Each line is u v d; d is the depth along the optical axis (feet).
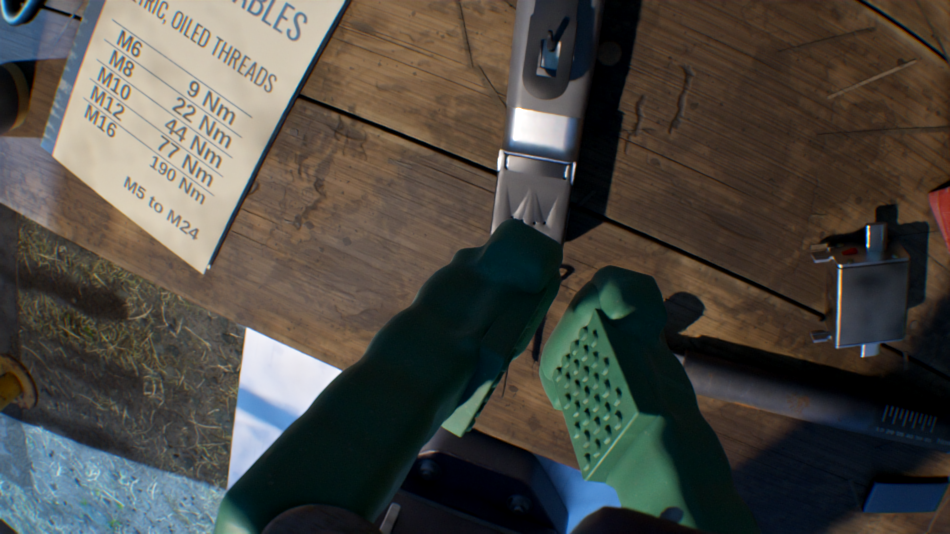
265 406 2.480
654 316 0.484
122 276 5.281
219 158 1.370
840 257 1.133
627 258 1.296
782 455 1.390
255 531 0.269
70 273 5.433
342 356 1.533
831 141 1.121
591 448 0.449
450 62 1.224
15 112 1.421
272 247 1.461
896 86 1.049
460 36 1.201
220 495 6.074
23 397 6.267
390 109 1.284
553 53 1.053
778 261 1.231
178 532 6.505
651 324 0.485
